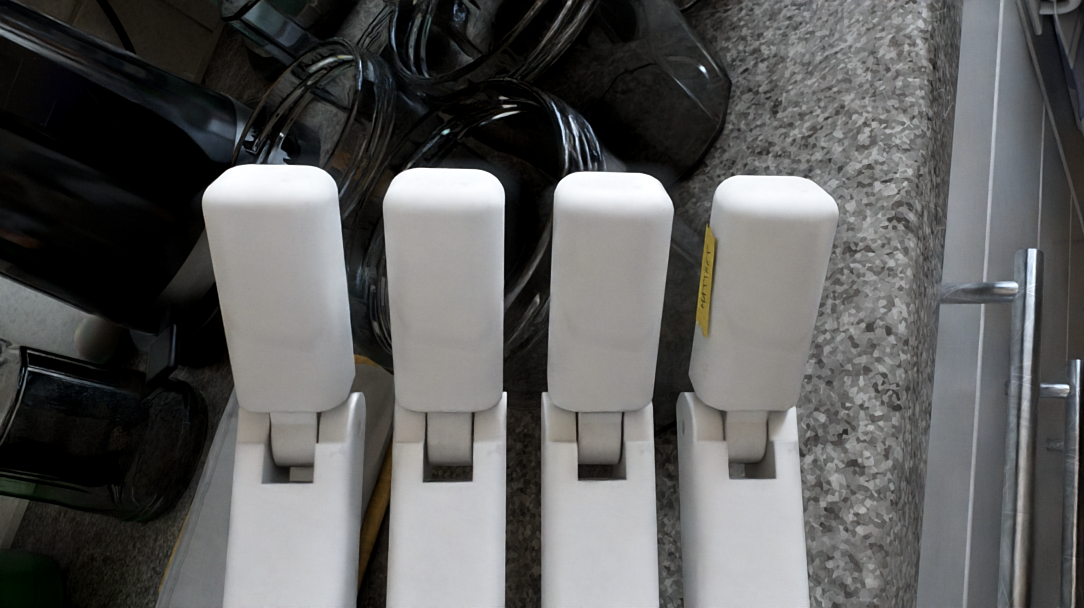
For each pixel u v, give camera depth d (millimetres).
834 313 216
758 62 267
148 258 400
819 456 204
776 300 91
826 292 220
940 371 305
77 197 372
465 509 95
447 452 99
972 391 346
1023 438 262
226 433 393
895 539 194
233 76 612
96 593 438
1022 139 458
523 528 258
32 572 457
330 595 92
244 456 94
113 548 445
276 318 87
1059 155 578
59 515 513
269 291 86
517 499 265
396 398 97
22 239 373
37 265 387
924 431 216
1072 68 522
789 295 90
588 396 95
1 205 359
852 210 224
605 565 95
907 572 201
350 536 96
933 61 232
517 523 261
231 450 383
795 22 263
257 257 84
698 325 98
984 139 376
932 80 231
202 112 420
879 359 204
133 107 320
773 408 98
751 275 89
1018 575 249
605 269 87
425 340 90
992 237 386
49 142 360
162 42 641
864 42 242
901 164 220
